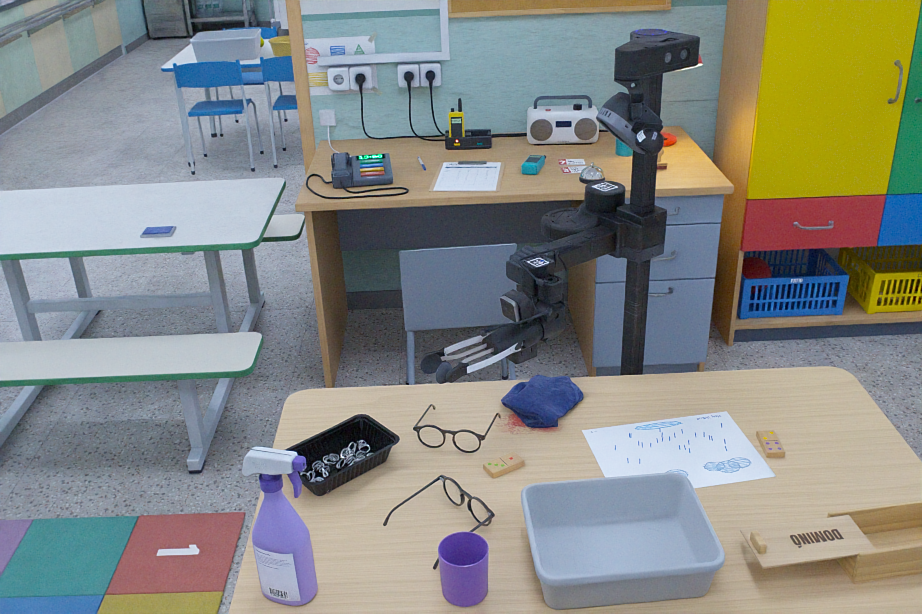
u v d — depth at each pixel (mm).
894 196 3071
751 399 1778
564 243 1727
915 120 2947
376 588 1357
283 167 5507
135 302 3147
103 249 2734
